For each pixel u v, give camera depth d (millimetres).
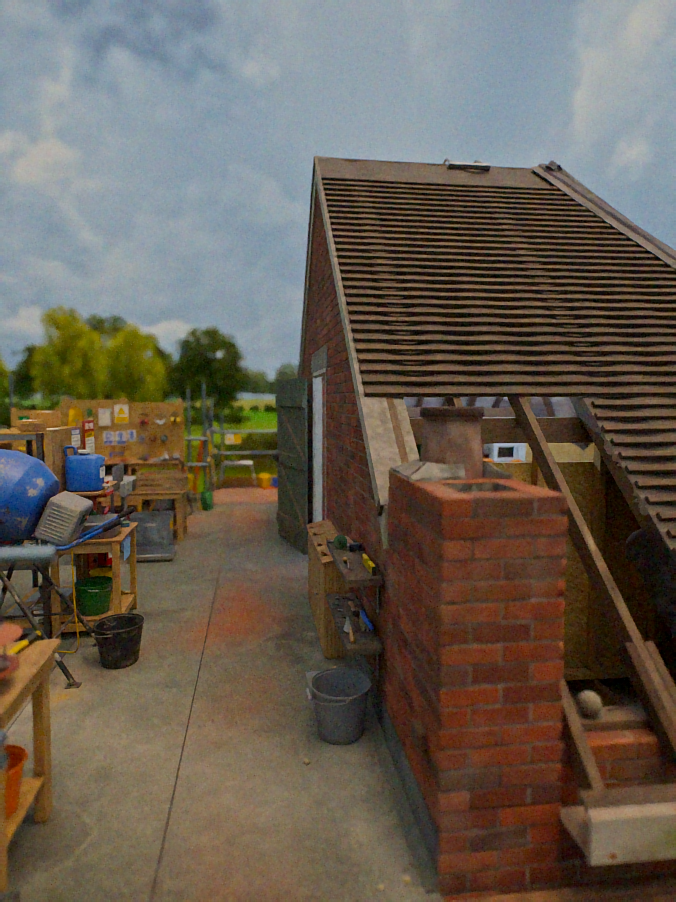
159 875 2117
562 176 5448
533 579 1993
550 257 4504
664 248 4653
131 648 3695
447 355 3540
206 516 8388
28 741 2930
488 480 2350
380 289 3996
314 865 2154
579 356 3688
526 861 2085
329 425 4825
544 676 2031
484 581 1968
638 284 4301
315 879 2095
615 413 3280
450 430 2364
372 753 2808
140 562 6039
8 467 3412
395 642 2598
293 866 2150
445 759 2004
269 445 33321
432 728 2076
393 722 2668
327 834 2300
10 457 3475
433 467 2360
